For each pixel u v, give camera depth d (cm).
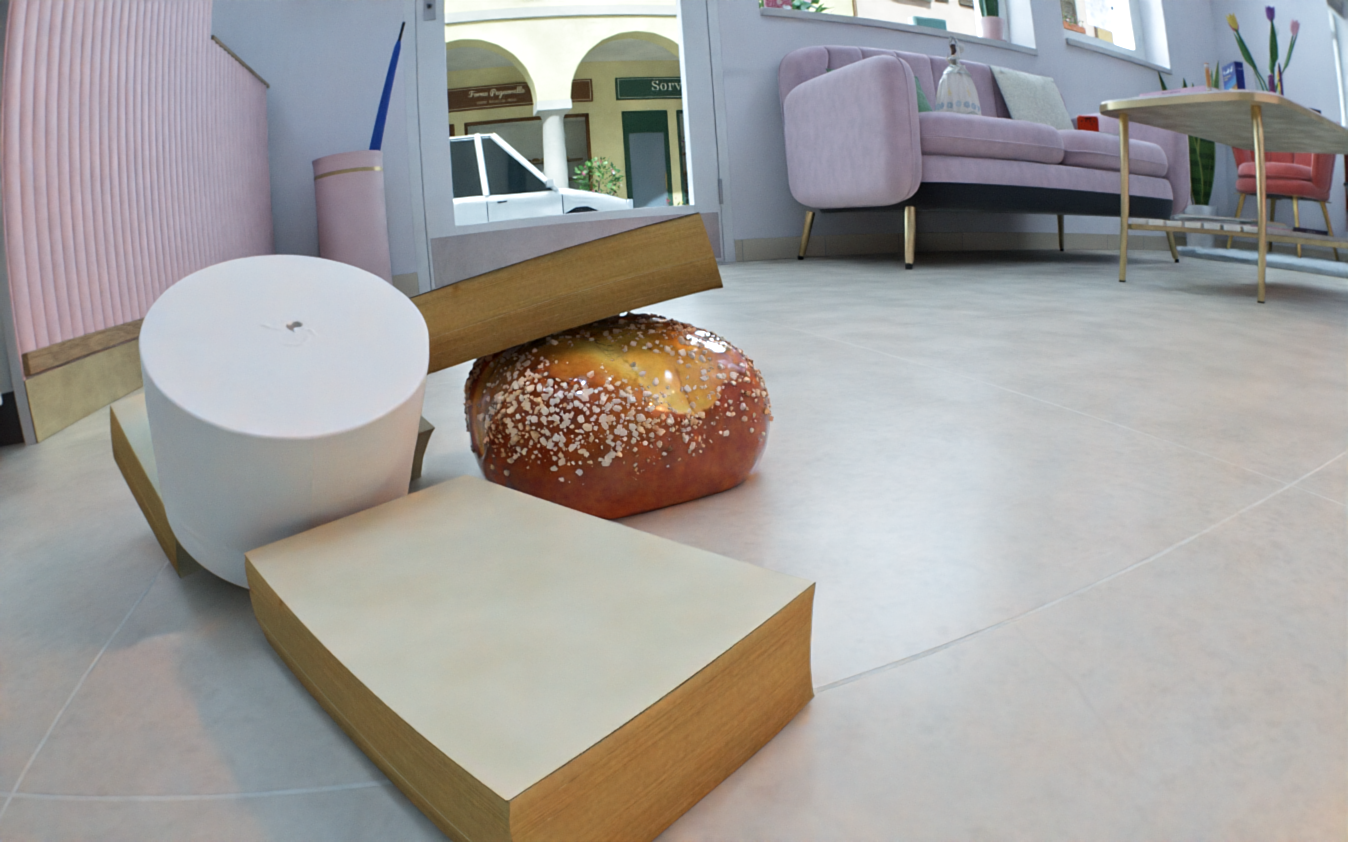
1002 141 178.4
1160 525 28.7
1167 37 296.4
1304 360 59.5
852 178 189.3
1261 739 14.4
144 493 29.8
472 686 15.6
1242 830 11.7
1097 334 78.2
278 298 28.1
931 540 30.5
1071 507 32.1
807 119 206.3
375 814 15.9
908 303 111.9
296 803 15.9
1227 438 38.8
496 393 36.7
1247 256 226.8
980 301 111.7
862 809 15.9
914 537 31.0
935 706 19.5
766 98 238.1
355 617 18.7
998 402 51.6
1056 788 15.2
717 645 17.0
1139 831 13.0
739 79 233.4
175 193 110.6
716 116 234.2
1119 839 12.9
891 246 265.9
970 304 108.3
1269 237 105.5
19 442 62.5
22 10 49.0
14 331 57.6
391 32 193.2
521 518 25.6
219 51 132.1
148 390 22.3
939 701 19.7
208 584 28.9
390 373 27.4
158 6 92.8
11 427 61.6
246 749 17.9
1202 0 301.9
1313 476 30.9
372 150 183.3
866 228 262.0
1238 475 32.8
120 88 82.3
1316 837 10.4
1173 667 18.8
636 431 33.7
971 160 177.6
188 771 16.4
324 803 16.1
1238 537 26.1
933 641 22.9
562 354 36.3
